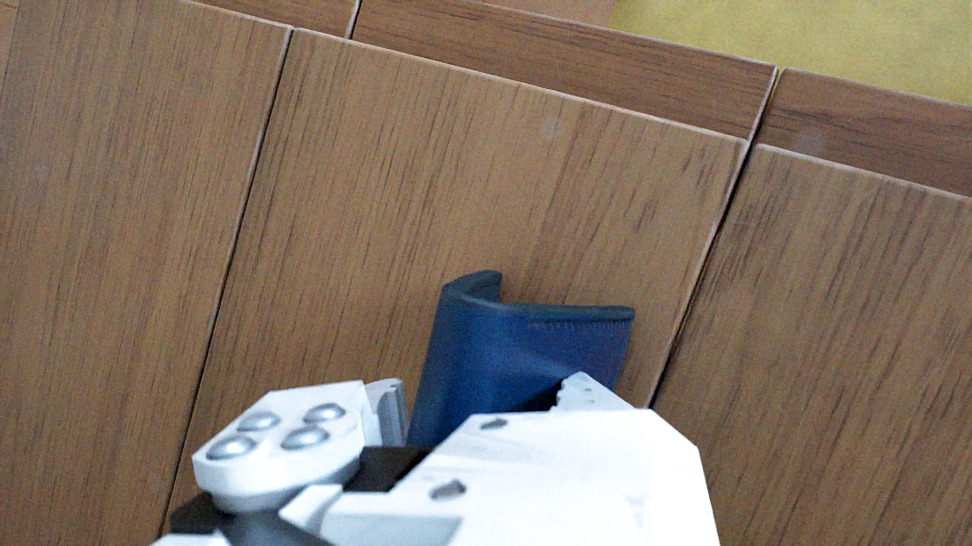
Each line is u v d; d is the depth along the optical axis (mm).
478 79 192
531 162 186
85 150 262
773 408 163
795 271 160
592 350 148
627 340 173
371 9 245
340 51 211
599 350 152
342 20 250
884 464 153
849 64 422
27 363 280
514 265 189
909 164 178
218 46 232
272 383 226
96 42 258
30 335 279
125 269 254
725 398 167
